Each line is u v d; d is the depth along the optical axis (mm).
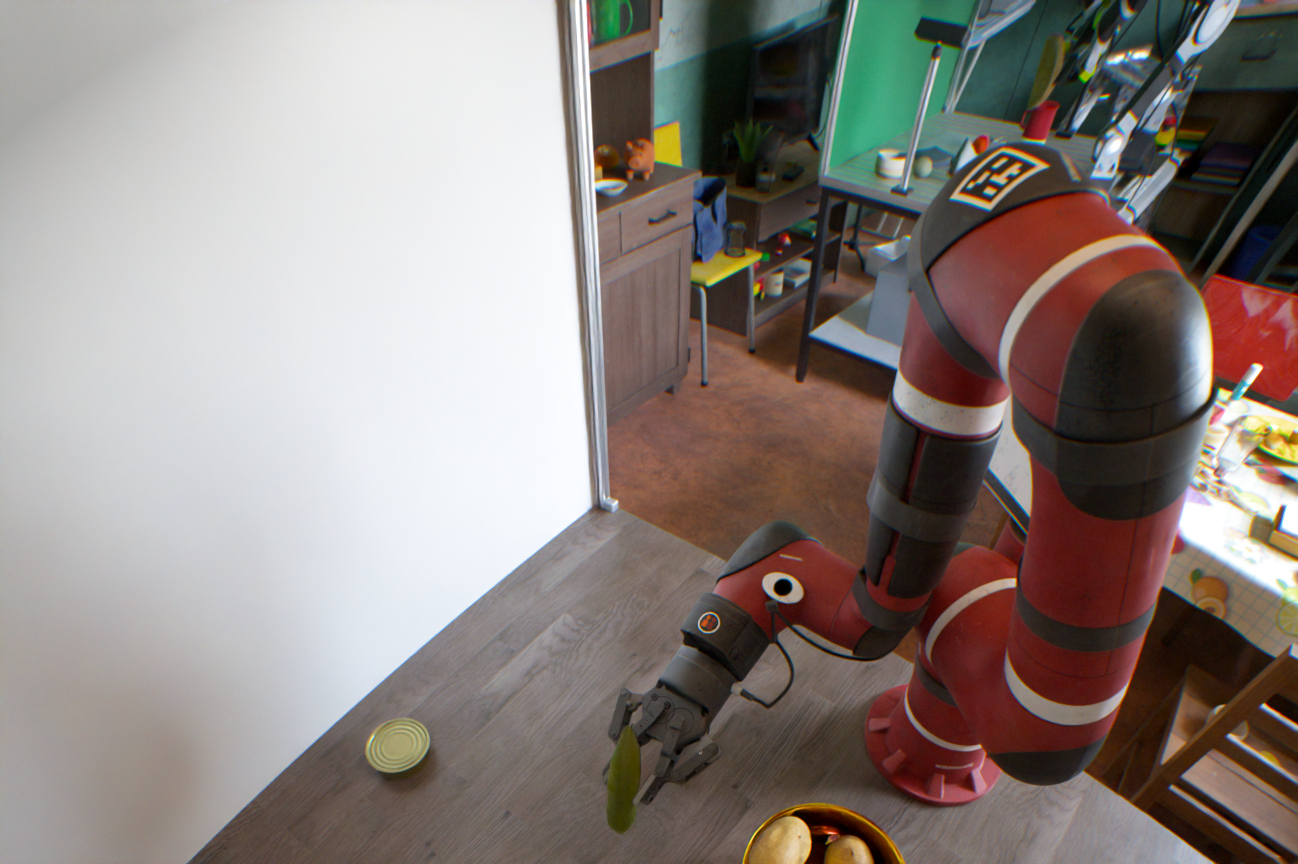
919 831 984
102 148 459
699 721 801
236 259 580
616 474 2477
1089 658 479
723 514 2362
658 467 2487
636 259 2031
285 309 651
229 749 964
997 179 337
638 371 2413
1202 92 3064
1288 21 2695
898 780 1008
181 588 764
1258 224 3214
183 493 697
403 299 747
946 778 993
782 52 2217
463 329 839
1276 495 1301
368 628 1046
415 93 594
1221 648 2071
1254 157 2972
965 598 682
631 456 2522
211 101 489
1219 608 1280
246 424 704
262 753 1019
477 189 714
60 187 454
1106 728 576
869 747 1033
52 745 737
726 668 804
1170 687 2002
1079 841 966
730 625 748
